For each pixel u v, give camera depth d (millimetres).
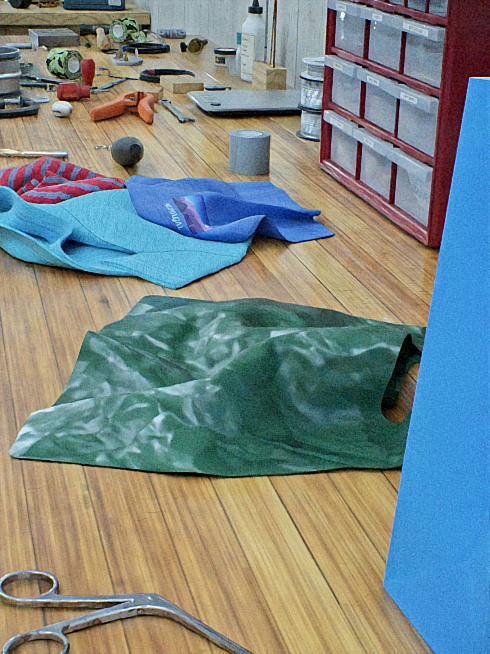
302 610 570
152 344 877
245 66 2161
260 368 742
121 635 546
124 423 720
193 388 721
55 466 705
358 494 682
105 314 959
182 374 813
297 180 1428
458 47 1082
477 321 504
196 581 591
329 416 763
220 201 1194
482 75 1100
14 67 1911
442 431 532
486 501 526
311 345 758
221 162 1512
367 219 1265
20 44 2533
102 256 1084
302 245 1164
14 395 801
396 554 575
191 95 1901
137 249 1082
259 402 736
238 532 638
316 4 1962
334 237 1195
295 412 756
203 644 541
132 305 982
